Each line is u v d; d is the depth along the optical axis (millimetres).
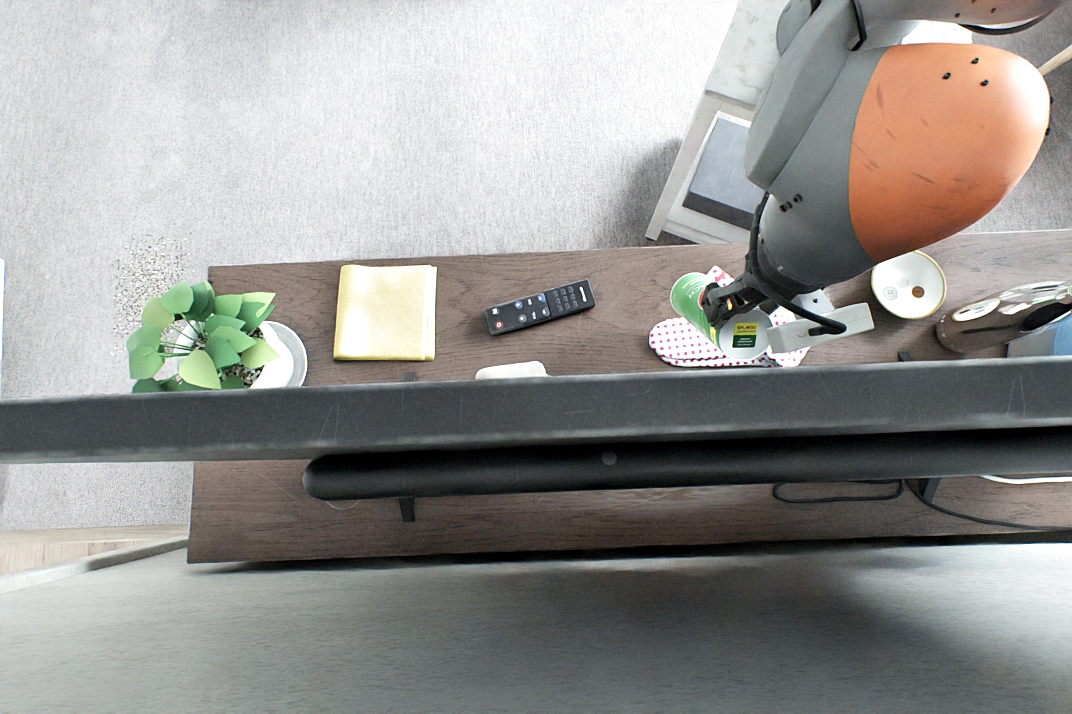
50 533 1694
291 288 927
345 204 1875
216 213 1876
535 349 903
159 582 819
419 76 1957
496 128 1917
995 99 332
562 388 264
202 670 454
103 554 1027
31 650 523
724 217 1660
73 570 904
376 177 1891
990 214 1835
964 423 279
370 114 1934
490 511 858
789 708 348
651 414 261
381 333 904
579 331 907
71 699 406
